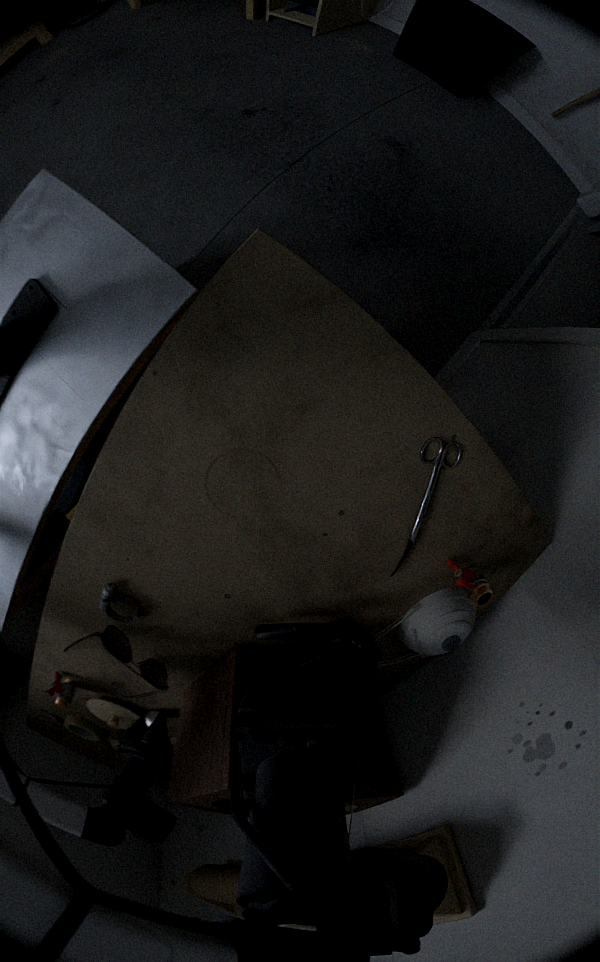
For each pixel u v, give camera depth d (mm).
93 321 273
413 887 60
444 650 360
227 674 345
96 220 222
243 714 174
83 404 307
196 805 245
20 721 542
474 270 866
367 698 446
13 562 377
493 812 189
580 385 458
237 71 426
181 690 423
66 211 206
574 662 253
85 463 698
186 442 277
